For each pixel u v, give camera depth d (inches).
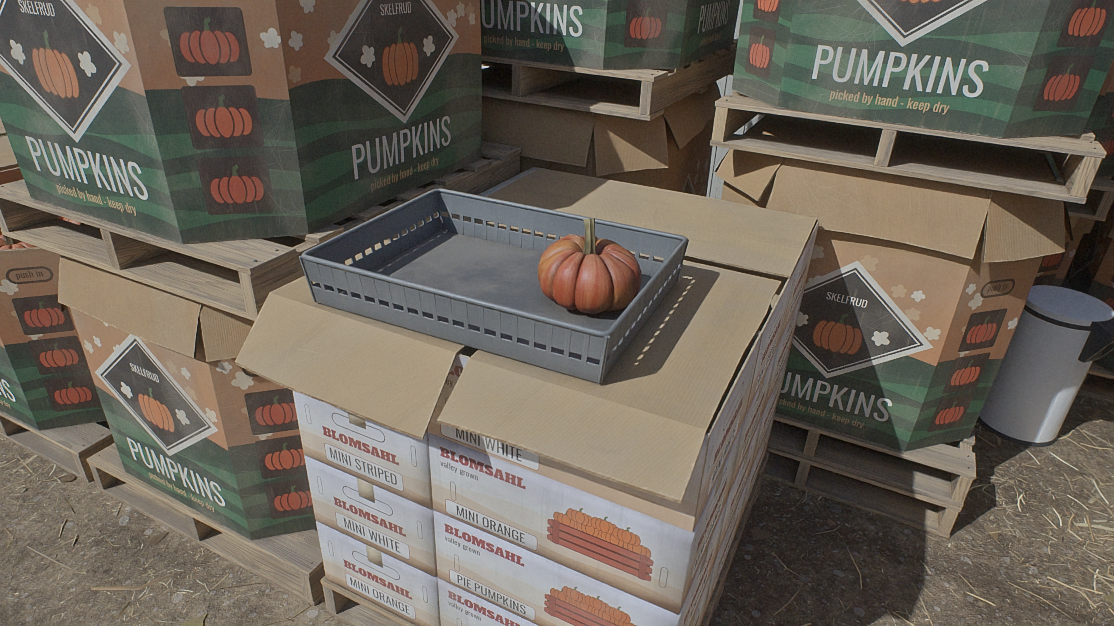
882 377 90.10
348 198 71.36
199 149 61.02
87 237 77.09
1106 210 112.38
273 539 83.02
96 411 100.41
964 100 73.24
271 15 57.99
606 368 50.20
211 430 75.86
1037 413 110.35
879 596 85.65
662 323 58.54
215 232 64.89
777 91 82.16
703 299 62.76
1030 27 68.09
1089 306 105.17
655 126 97.72
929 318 84.40
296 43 60.57
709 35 103.49
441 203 73.35
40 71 63.02
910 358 87.41
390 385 54.33
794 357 94.58
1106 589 87.88
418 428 52.39
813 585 86.76
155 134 59.40
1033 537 95.30
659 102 91.75
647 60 91.78
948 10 70.71
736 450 63.18
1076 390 108.91
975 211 77.69
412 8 72.73
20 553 86.66
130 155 62.21
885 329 87.36
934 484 94.89
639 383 50.50
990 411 115.77
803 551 91.59
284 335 58.92
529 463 55.08
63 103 63.48
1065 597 86.54
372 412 54.08
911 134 96.47
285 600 82.02
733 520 78.54
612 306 57.42
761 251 73.30
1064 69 70.97
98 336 79.76
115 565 85.58
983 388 91.67
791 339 89.77
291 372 57.58
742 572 88.15
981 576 88.99
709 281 66.18
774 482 103.19
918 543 93.57
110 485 96.66
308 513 83.24
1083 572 90.18
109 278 74.15
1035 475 106.73
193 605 80.97
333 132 67.05
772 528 95.01
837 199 83.39
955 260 80.49
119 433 87.80
